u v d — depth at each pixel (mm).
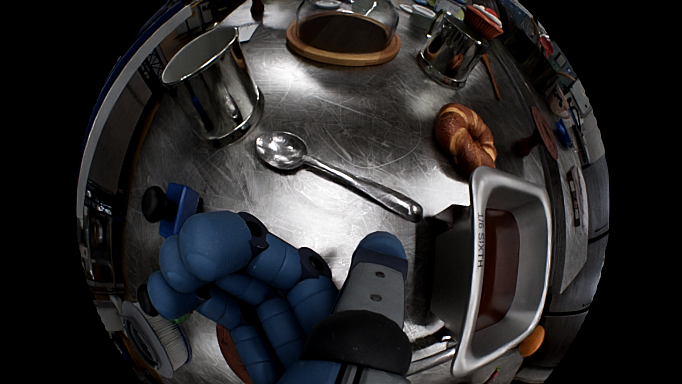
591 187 560
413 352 193
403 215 218
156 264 173
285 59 253
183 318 142
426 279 213
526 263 169
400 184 231
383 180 230
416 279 212
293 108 235
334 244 210
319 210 215
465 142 218
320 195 218
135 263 164
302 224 210
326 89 246
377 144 238
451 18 190
